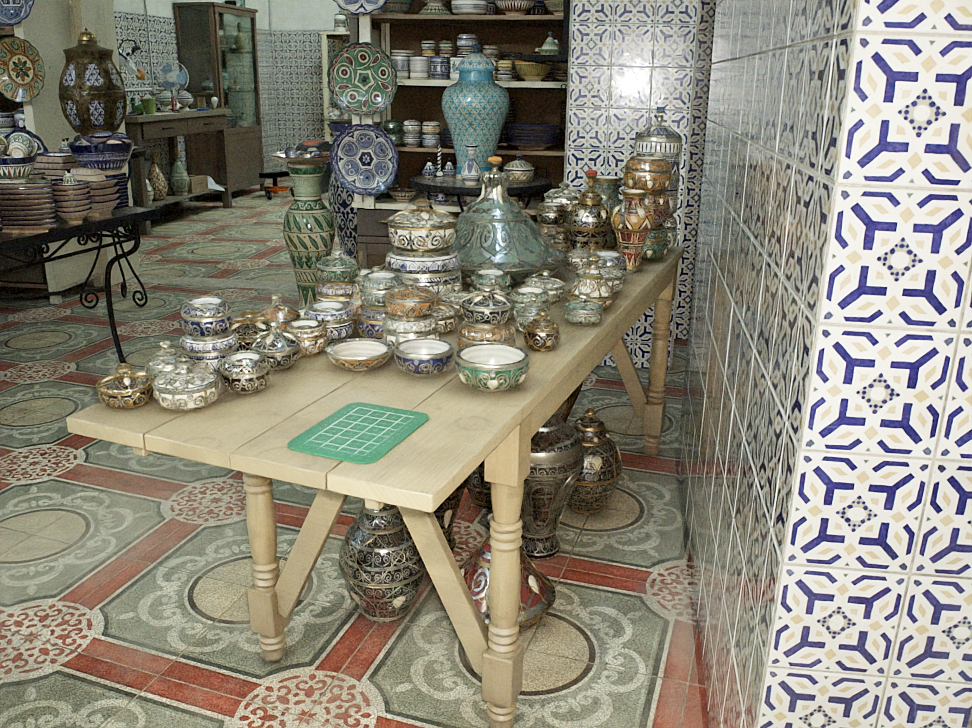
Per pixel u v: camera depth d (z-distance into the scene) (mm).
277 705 1563
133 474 2464
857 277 894
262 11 9068
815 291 936
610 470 2212
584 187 3256
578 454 1978
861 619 1018
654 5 3014
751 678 1153
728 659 1362
